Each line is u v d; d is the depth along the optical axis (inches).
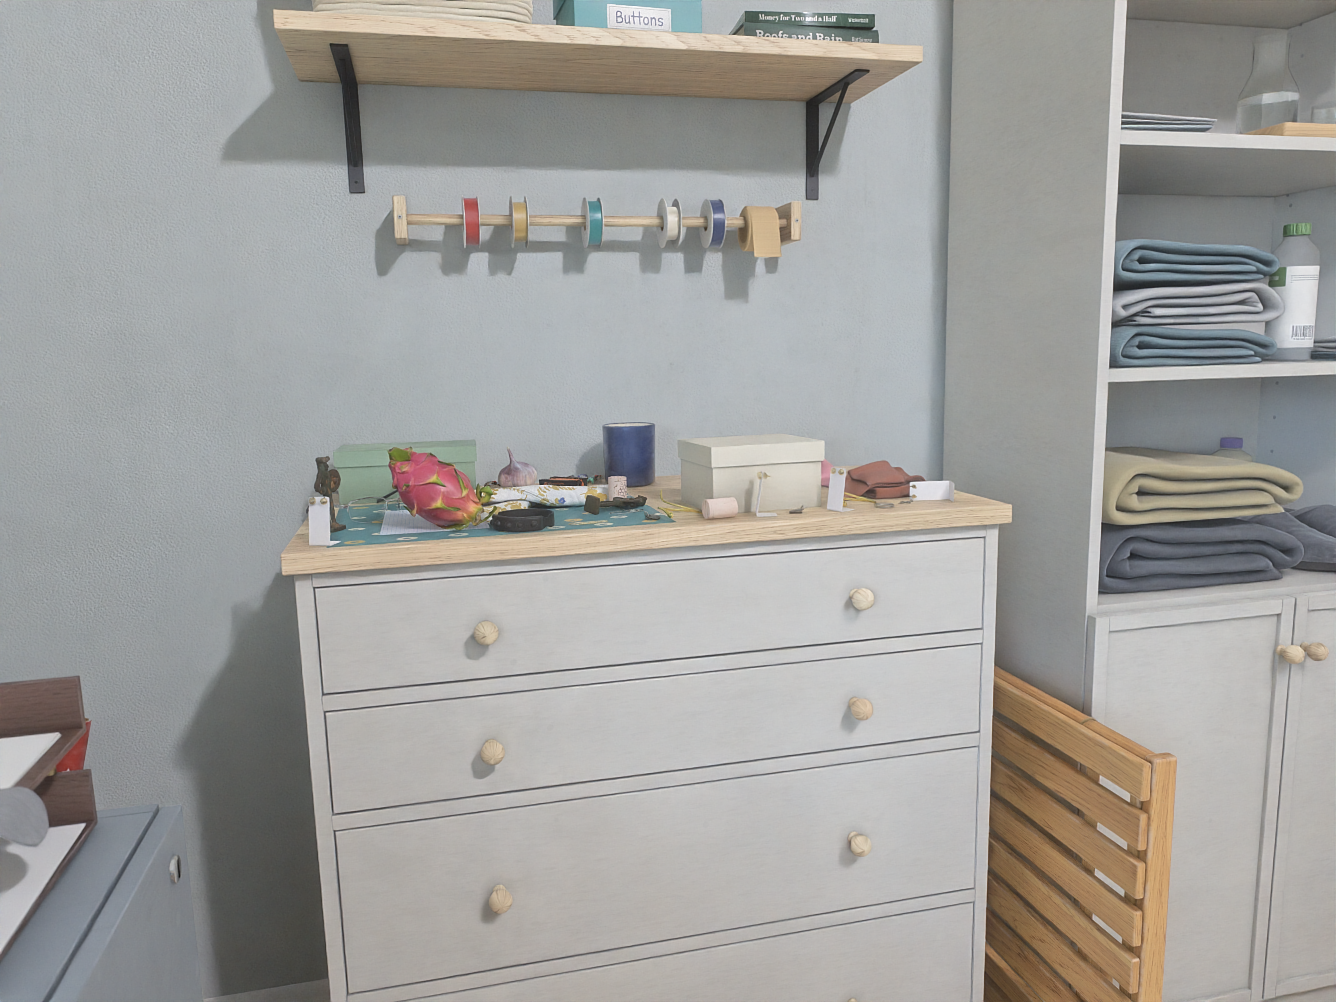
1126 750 45.15
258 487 57.75
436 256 58.23
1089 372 52.20
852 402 66.13
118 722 57.82
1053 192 54.23
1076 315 52.95
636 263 61.18
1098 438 52.21
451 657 43.66
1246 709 56.81
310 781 61.09
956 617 49.66
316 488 44.50
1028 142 56.15
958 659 50.06
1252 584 57.63
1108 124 49.63
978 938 53.00
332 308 57.26
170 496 56.66
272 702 59.81
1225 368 53.69
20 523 54.98
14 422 54.15
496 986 46.58
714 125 61.07
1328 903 60.70
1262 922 59.20
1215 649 55.60
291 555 40.81
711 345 63.15
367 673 42.86
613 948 47.78
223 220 55.17
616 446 57.50
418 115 56.82
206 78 53.91
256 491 57.76
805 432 65.63
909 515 47.53
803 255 63.74
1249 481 57.75
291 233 56.12
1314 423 68.54
